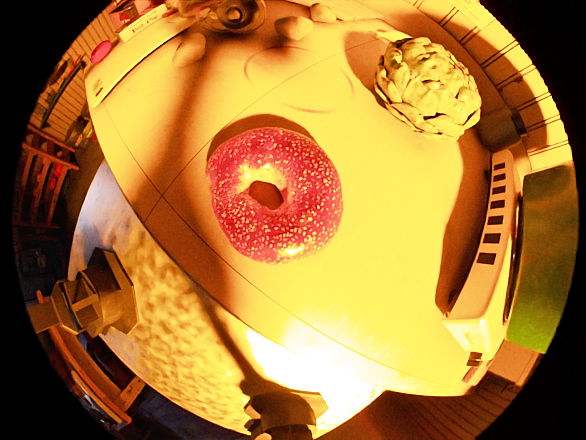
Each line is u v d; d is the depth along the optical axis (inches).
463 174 6.79
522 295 2.30
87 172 31.63
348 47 6.32
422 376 5.79
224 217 4.16
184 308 10.10
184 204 4.90
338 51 6.18
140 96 4.71
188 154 5.00
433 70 2.95
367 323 5.46
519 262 3.04
